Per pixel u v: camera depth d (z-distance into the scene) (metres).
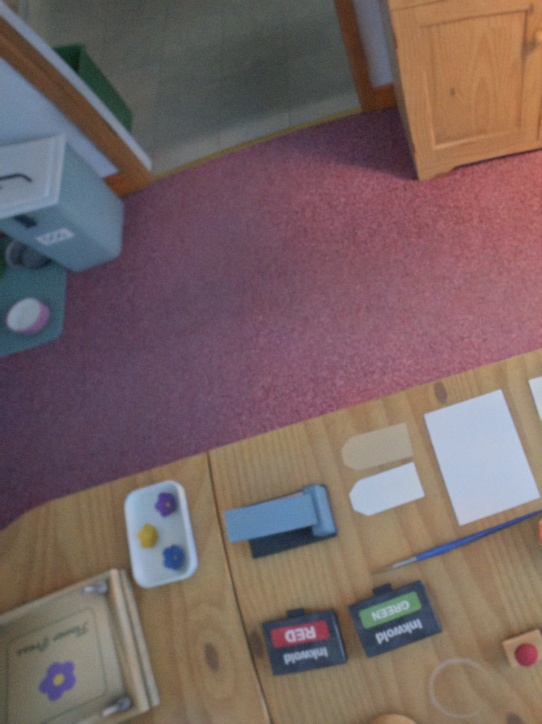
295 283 1.515
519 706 0.537
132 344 1.399
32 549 0.536
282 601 0.555
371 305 1.508
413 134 1.461
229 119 1.746
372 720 0.500
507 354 1.488
